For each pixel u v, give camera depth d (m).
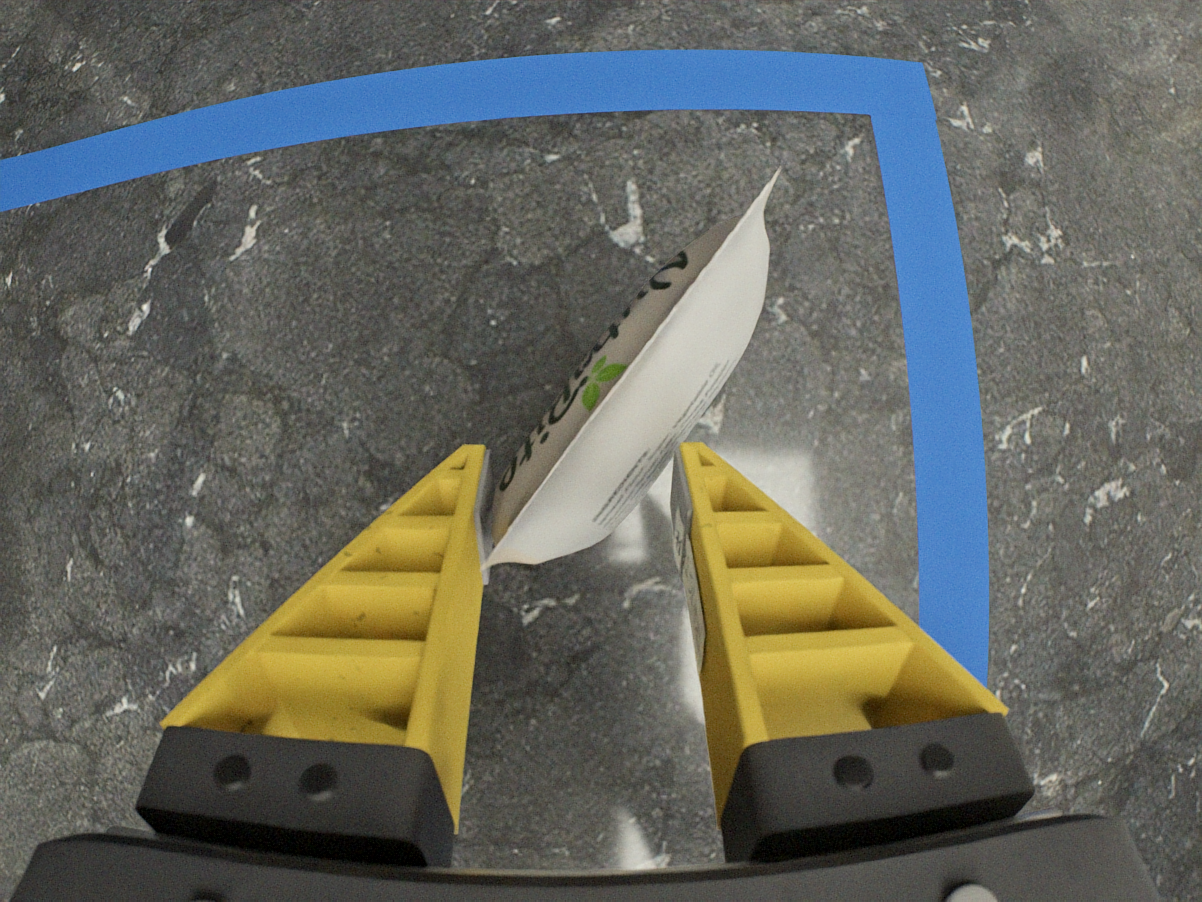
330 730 0.100
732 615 0.096
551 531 0.120
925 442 0.287
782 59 0.305
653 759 0.281
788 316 0.294
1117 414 0.285
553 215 0.302
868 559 0.284
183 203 0.310
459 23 0.313
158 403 0.302
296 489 0.296
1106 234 0.292
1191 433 0.282
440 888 0.057
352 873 0.058
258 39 0.318
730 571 0.104
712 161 0.301
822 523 0.286
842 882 0.056
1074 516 0.282
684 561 0.125
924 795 0.070
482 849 0.280
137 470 0.300
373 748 0.077
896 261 0.294
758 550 0.118
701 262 0.122
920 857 0.058
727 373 0.141
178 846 0.059
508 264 0.301
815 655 0.091
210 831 0.070
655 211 0.300
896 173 0.298
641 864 0.277
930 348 0.291
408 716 0.097
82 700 0.291
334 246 0.305
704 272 0.105
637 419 0.121
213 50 0.319
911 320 0.292
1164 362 0.286
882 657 0.092
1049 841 0.057
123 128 0.317
